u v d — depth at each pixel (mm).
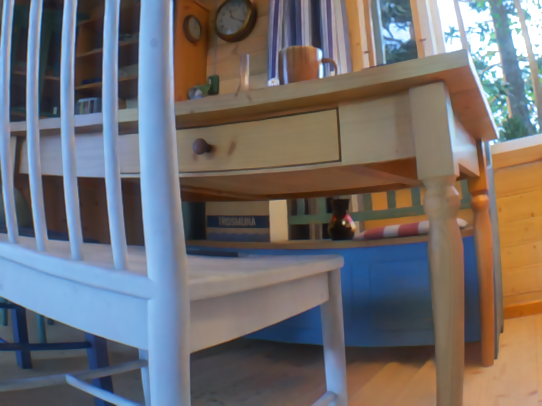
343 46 2217
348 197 1861
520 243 1544
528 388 696
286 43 2298
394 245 1283
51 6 2931
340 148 736
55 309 335
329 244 1352
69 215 376
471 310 1089
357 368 1095
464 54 651
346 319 1222
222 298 371
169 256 321
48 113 2563
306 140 758
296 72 829
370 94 739
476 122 1015
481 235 1112
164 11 400
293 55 845
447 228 594
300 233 1924
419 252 1240
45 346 590
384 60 2161
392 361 1132
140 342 297
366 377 1001
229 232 1627
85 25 2826
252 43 2511
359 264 1298
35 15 464
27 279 361
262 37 2499
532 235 1536
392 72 688
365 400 819
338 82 719
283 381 995
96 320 318
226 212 1667
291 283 508
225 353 1277
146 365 631
